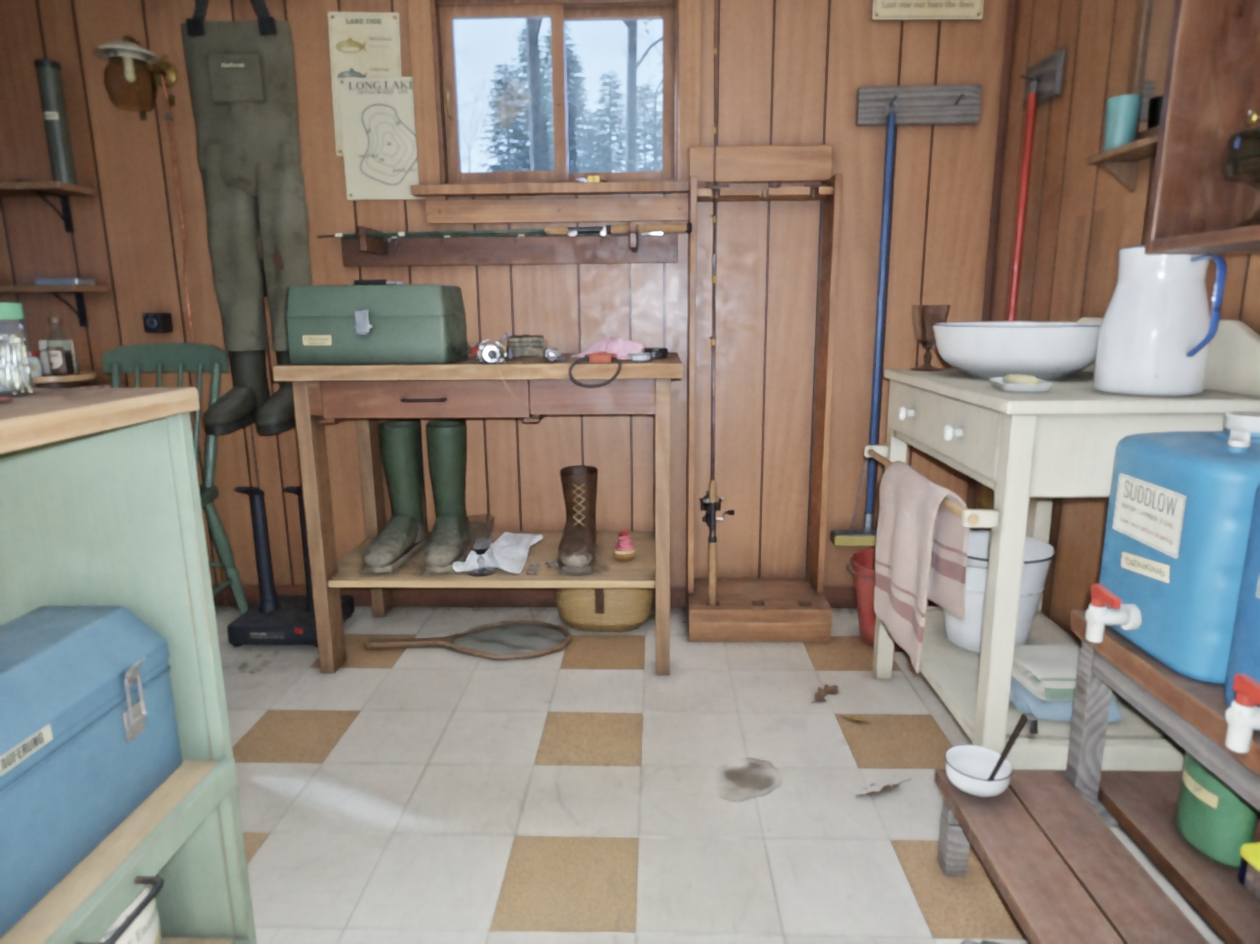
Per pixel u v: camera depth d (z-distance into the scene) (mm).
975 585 1714
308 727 1836
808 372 2389
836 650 2223
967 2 2153
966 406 1443
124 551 975
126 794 911
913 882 1325
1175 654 1053
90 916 767
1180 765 1389
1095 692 1261
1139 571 1125
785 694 1973
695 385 2258
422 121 2257
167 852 888
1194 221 1140
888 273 2321
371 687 2029
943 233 2293
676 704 1928
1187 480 1025
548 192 2255
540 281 2356
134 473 954
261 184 2127
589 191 2251
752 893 1303
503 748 1741
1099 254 1755
